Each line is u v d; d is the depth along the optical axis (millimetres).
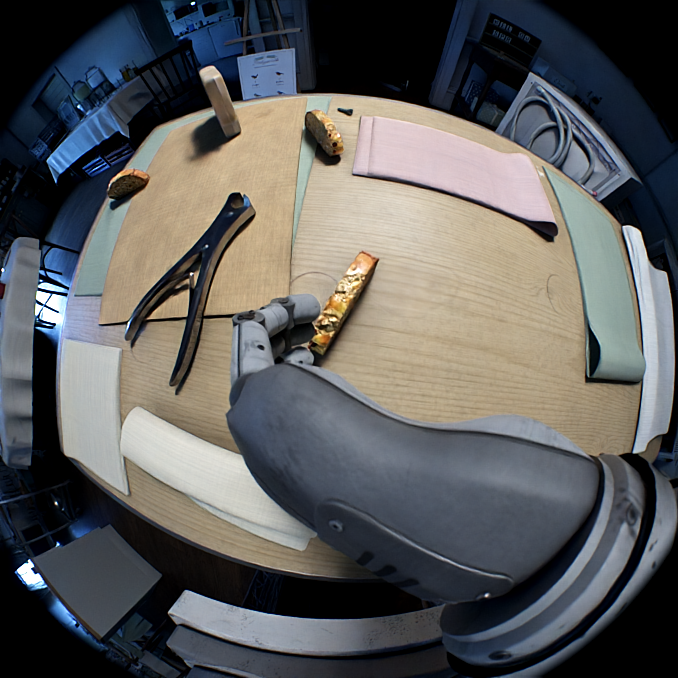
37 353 970
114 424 195
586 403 200
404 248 226
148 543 799
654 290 218
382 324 216
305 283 221
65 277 1060
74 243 1107
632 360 176
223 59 1625
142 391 207
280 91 978
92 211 1147
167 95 740
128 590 403
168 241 226
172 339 215
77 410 196
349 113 255
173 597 706
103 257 232
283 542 163
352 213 232
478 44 431
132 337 207
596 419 196
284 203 229
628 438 183
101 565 410
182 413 204
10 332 266
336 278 222
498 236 230
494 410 204
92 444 190
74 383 202
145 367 210
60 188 1333
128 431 152
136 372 210
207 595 746
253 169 238
